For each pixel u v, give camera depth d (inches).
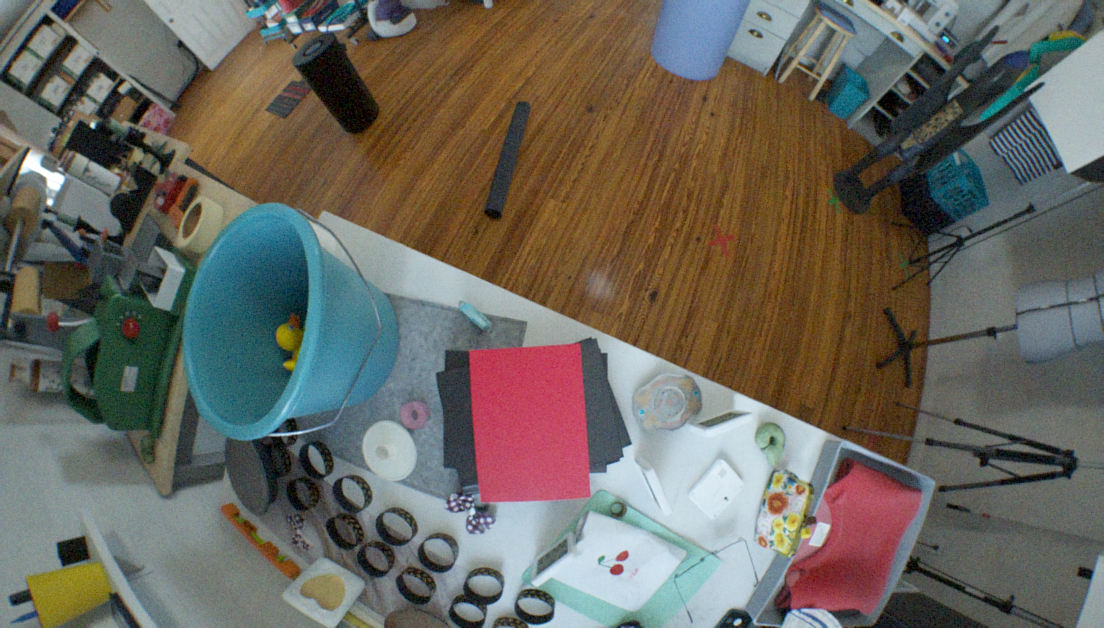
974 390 29.79
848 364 46.52
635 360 18.98
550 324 19.56
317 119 62.22
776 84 60.84
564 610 15.76
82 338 7.78
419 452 18.03
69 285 8.81
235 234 11.71
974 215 35.20
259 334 15.67
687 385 18.11
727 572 15.78
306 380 10.03
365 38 69.45
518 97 59.61
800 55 50.81
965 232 38.06
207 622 7.78
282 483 17.60
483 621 15.15
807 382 46.39
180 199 17.03
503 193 51.99
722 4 39.31
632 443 18.00
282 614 12.73
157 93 60.99
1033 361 14.13
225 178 61.15
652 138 56.54
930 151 29.29
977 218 34.27
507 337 19.31
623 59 61.88
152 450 13.17
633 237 52.36
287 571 14.77
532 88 60.10
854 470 15.12
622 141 56.46
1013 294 23.81
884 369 45.74
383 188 56.12
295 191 57.60
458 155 56.85
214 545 13.69
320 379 11.80
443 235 53.46
